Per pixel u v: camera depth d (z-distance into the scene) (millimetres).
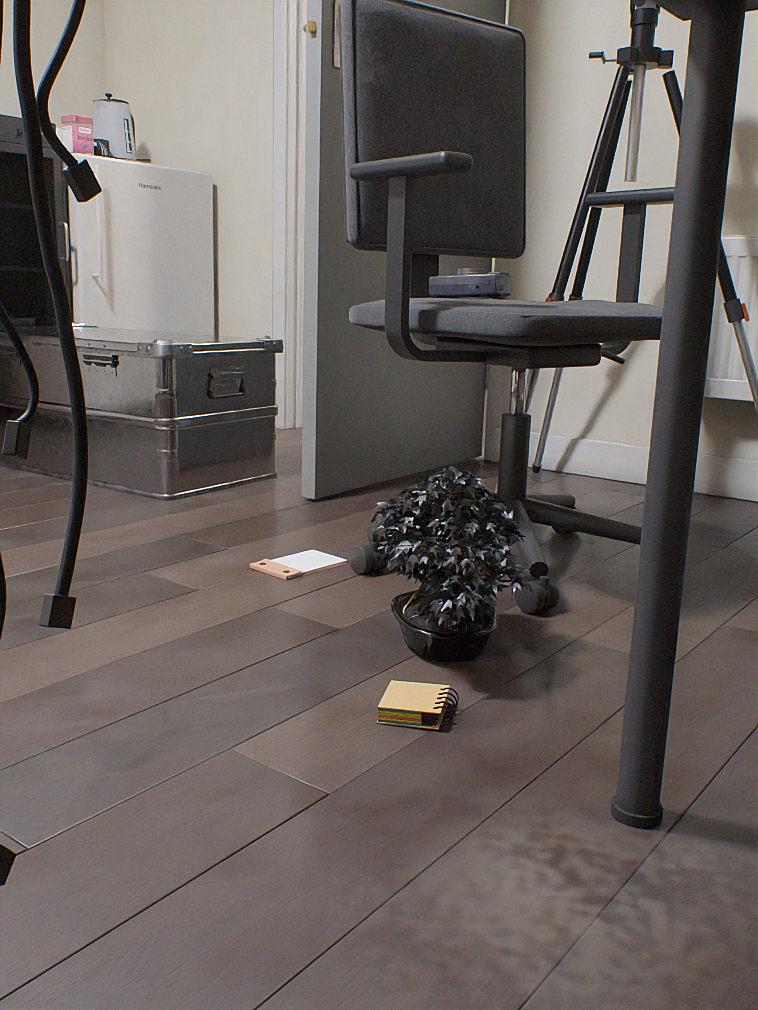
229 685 1153
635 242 1736
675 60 2230
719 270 1987
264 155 3061
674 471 795
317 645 1289
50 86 353
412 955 695
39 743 996
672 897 770
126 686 1142
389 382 2306
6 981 658
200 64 3169
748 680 1211
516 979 674
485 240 1795
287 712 1085
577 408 2531
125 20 3356
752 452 2270
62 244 2768
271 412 2345
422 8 1651
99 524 1896
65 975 666
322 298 2046
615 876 796
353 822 865
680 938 721
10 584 1509
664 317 782
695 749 1023
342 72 1616
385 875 789
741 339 2003
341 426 2174
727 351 2171
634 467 2445
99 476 2237
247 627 1349
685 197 751
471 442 2691
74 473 402
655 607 824
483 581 1144
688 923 739
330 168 2000
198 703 1101
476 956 696
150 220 2990
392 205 1415
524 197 1852
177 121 3280
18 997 644
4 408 2411
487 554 1147
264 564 1625
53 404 2281
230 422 2235
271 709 1091
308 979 668
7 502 2058
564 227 2469
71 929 712
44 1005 638
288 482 2348
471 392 2646
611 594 1543
